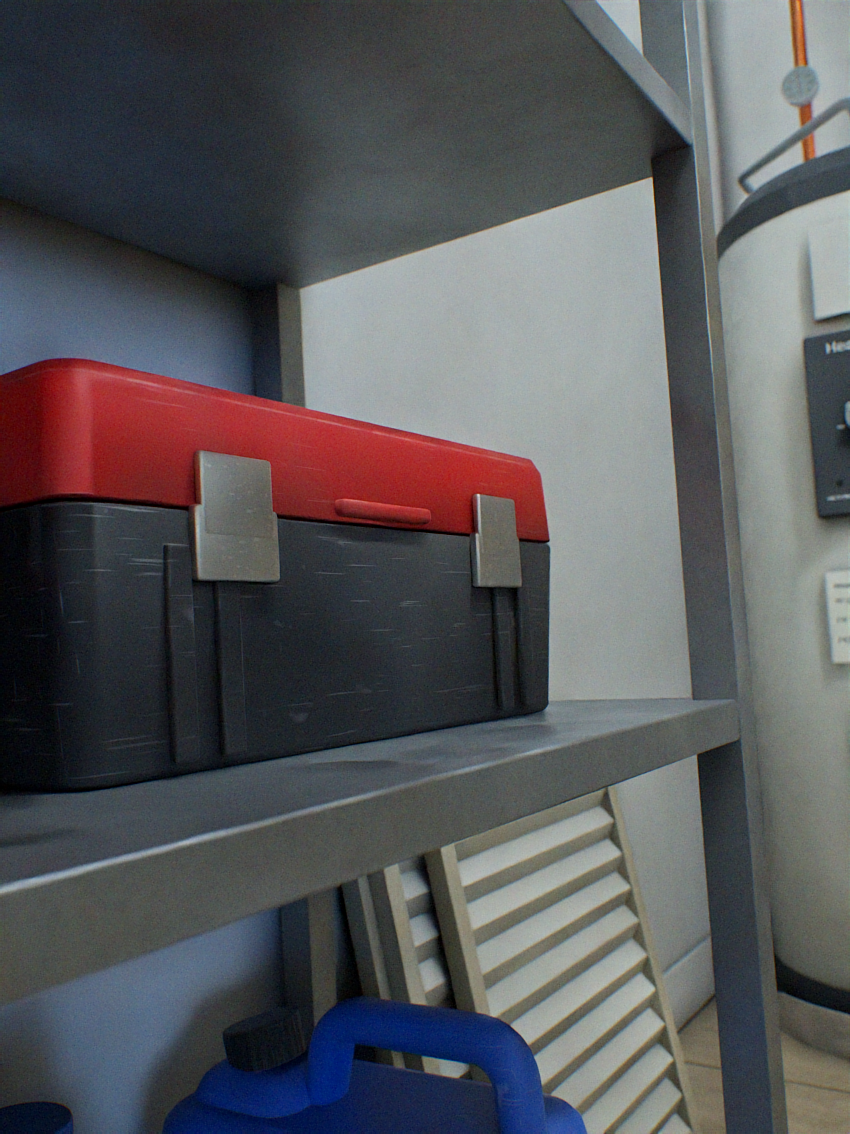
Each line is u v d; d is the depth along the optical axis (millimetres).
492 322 1252
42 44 510
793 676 1513
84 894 229
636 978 1187
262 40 517
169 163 640
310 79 555
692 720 564
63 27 497
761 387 1559
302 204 710
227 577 406
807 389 1450
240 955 810
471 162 662
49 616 360
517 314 1310
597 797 1218
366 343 1027
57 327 718
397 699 504
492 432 1228
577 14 516
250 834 273
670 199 664
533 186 703
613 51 554
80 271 739
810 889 1493
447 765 378
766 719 1587
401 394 1072
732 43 2141
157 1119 729
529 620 602
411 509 510
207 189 679
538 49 540
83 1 479
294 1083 600
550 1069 976
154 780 385
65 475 360
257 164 648
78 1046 681
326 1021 597
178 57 528
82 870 229
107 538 368
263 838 277
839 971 1449
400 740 489
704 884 1694
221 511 405
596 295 1532
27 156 621
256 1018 647
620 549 1523
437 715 531
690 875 1644
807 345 1451
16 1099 641
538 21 515
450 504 550
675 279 661
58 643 360
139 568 379
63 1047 672
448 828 353
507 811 388
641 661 1552
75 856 241
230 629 408
